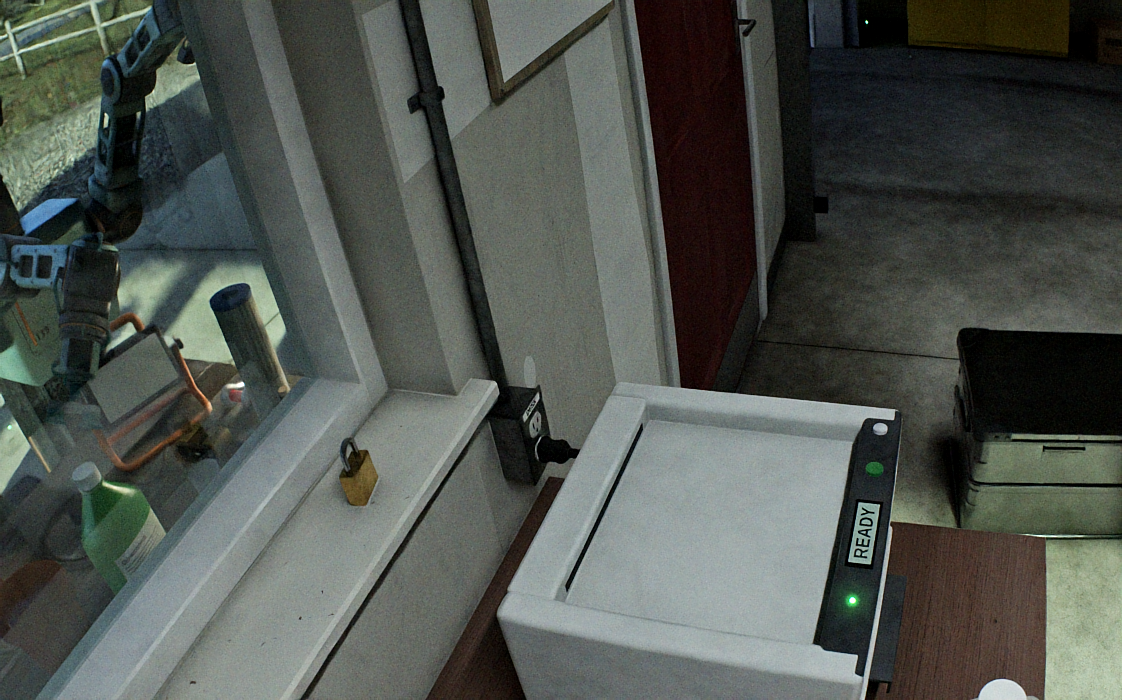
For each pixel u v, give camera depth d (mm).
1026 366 1907
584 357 1393
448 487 1024
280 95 816
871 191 3491
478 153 1013
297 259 925
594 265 1396
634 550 884
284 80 818
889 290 2877
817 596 793
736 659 723
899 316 2747
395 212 891
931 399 2396
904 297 2830
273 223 905
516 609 807
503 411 1099
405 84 855
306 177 872
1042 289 2736
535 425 1122
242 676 729
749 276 2624
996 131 3858
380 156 854
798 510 888
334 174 889
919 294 2830
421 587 984
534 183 1163
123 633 733
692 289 2005
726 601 810
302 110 852
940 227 3172
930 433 2285
